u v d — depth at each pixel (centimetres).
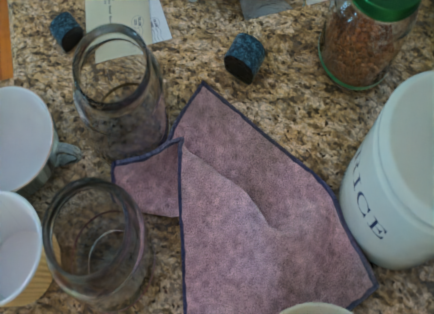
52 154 49.3
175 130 53.9
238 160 54.0
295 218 51.3
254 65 54.5
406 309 49.7
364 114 56.2
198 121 55.4
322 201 52.5
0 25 166.5
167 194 52.0
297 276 48.8
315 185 53.1
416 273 50.8
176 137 53.9
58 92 56.9
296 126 55.7
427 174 38.0
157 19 77.8
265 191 52.9
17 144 54.1
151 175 52.2
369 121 55.9
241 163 53.9
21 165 53.5
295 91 57.0
